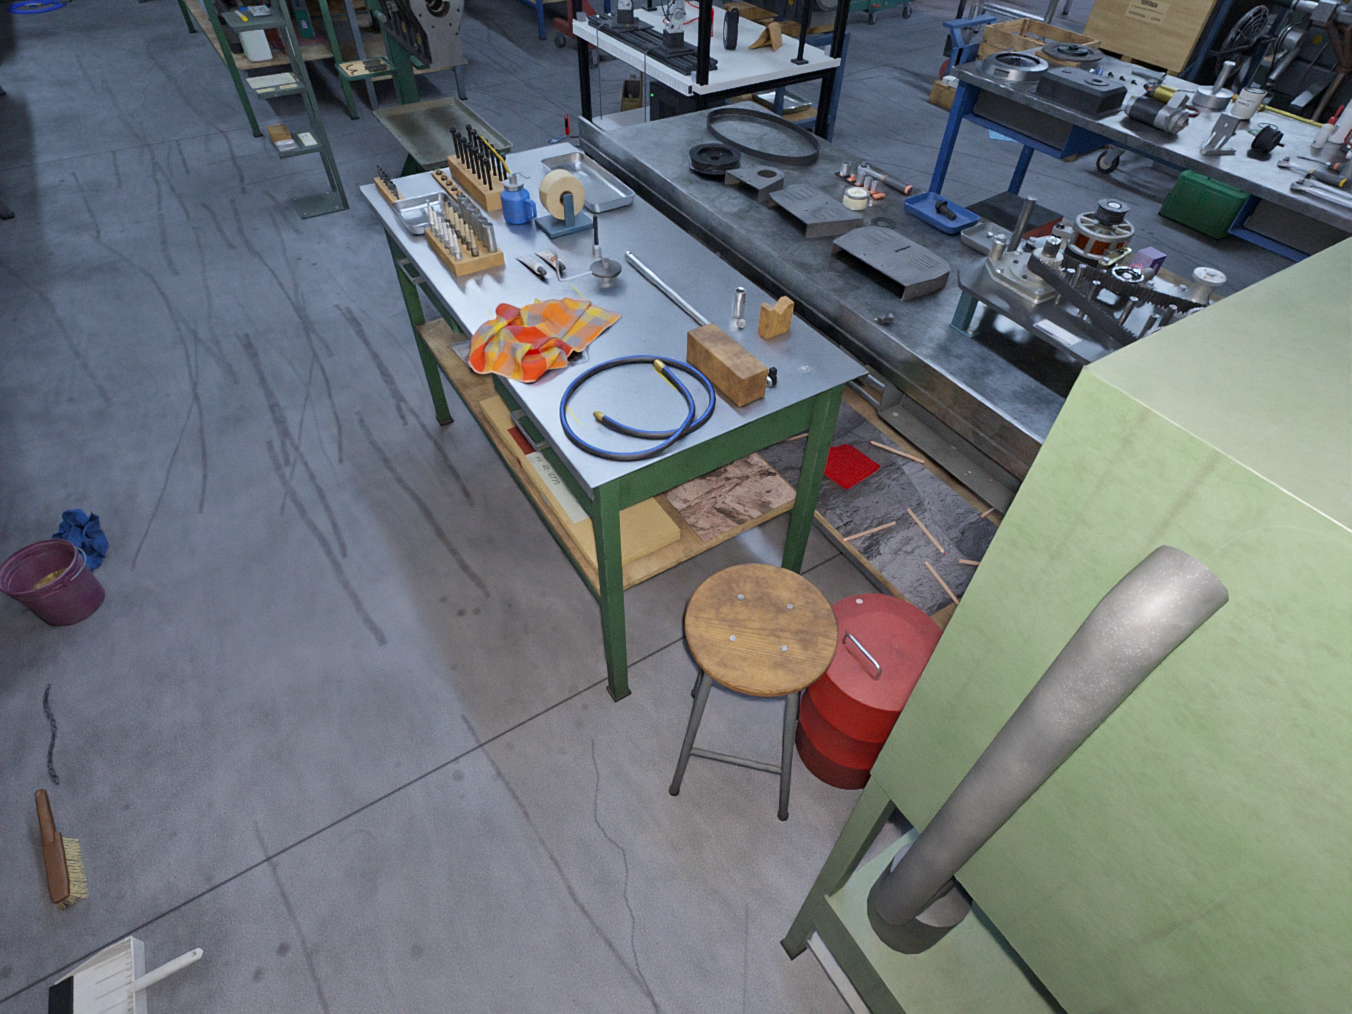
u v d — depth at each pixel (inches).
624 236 75.10
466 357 88.30
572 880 64.43
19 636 79.85
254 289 128.24
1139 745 21.14
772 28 133.08
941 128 187.17
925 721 30.07
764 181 80.29
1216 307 20.13
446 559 88.46
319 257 136.20
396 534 90.96
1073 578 20.84
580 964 60.12
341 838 66.37
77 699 74.99
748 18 162.10
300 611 82.90
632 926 62.09
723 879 64.77
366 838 66.43
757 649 54.35
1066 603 21.41
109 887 63.20
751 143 91.39
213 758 71.13
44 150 165.48
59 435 101.73
